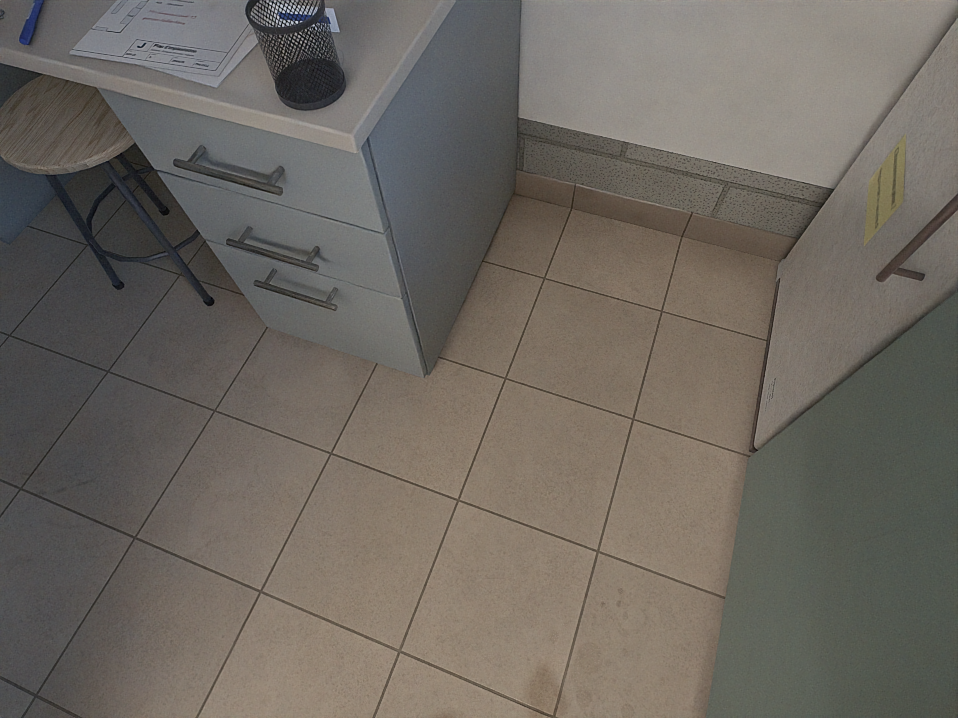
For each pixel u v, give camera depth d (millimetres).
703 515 1155
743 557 961
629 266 1448
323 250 931
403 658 1051
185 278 1472
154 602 1109
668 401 1273
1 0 781
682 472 1198
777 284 1317
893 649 520
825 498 739
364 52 705
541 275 1443
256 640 1072
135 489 1215
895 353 679
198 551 1151
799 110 1102
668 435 1236
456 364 1332
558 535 1145
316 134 656
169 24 738
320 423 1273
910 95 907
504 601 1091
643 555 1123
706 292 1405
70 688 1044
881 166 932
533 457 1222
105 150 1052
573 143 1361
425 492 1194
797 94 1077
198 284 1375
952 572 478
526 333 1366
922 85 874
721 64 1080
